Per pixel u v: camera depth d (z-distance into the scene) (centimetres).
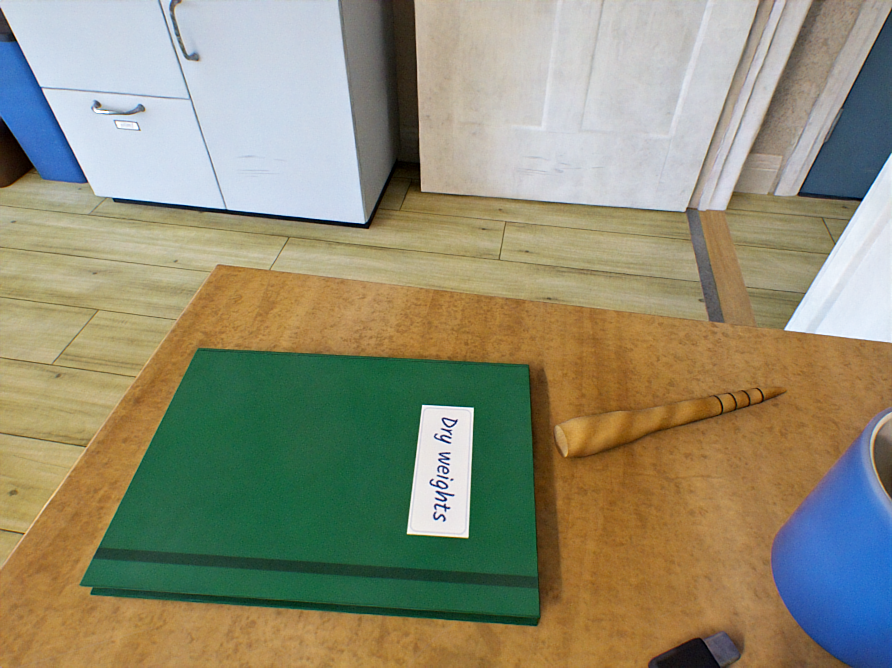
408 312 40.6
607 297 152.9
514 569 26.7
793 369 37.0
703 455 32.5
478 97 162.7
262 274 43.4
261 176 160.7
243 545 27.5
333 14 126.7
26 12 138.4
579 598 27.1
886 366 37.2
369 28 147.6
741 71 152.2
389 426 32.3
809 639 25.9
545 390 35.8
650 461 32.3
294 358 35.8
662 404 35.0
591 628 26.2
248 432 32.0
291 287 42.4
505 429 32.2
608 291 154.6
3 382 132.0
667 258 164.6
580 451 31.2
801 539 25.2
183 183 167.1
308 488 29.6
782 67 149.9
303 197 163.4
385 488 29.6
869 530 21.0
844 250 85.4
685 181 172.2
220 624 26.2
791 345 38.5
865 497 21.1
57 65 147.0
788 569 26.1
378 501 29.1
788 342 38.7
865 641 23.2
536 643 25.7
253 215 177.6
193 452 31.1
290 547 27.4
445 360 35.7
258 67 138.3
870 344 38.6
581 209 181.7
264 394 33.8
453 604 25.6
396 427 32.2
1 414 125.8
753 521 29.8
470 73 158.2
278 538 27.7
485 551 27.3
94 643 25.7
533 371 36.8
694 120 158.9
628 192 177.3
